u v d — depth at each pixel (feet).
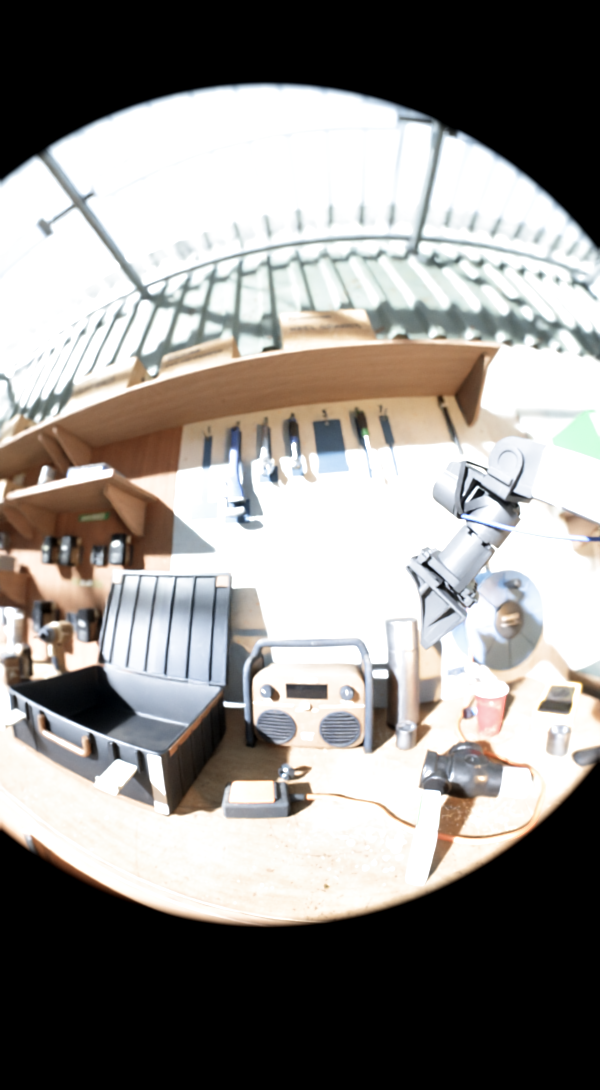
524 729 0.964
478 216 3.533
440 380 2.416
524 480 0.627
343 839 0.627
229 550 2.654
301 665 1.809
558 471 0.513
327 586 2.360
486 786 0.605
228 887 0.401
